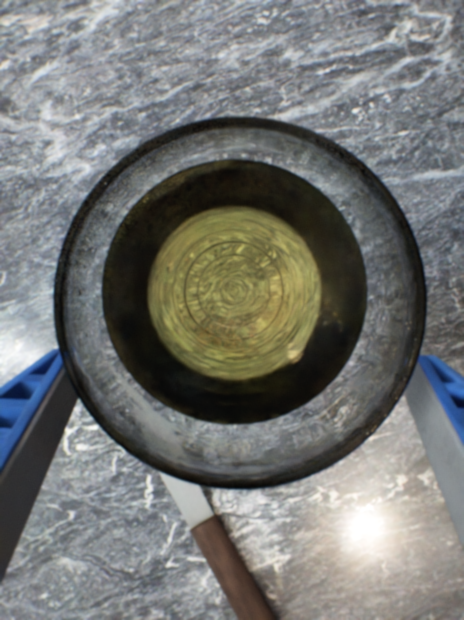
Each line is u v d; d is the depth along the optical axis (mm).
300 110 349
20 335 340
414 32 351
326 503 315
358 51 352
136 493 322
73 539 321
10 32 370
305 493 316
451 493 95
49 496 325
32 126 359
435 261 330
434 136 341
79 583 317
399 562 308
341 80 350
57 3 371
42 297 342
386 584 306
